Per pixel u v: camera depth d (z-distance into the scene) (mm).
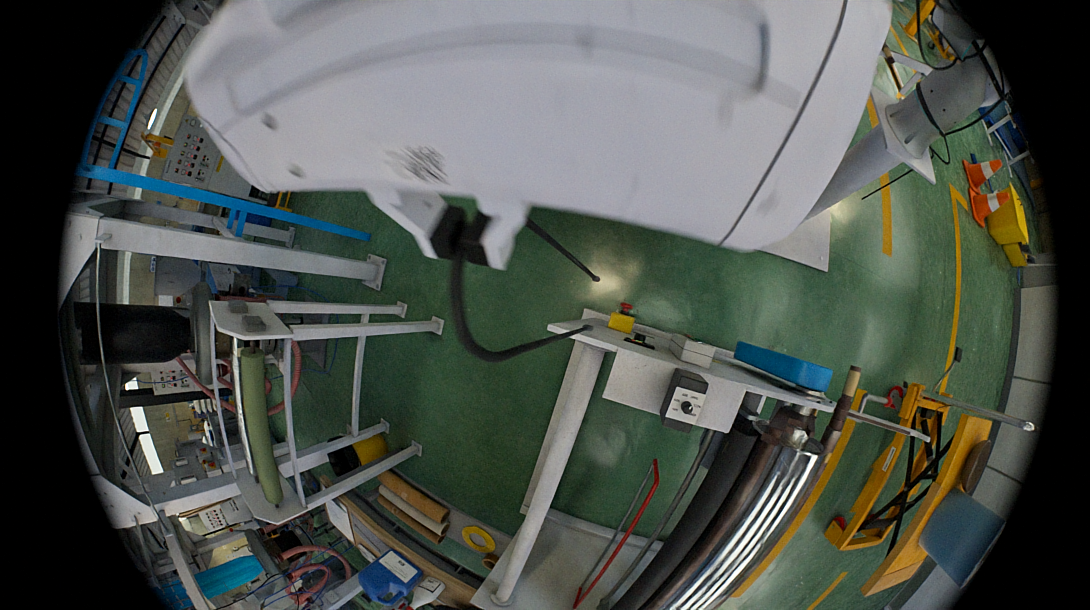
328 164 61
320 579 1351
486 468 1348
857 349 876
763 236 58
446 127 51
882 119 277
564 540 1049
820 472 421
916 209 713
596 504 1190
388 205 86
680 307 1138
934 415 517
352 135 52
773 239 59
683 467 1096
